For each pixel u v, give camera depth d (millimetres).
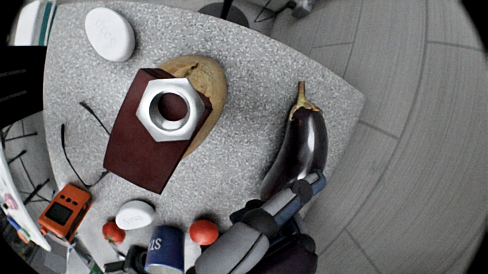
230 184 276
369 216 216
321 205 337
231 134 239
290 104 240
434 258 75
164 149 93
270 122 245
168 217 281
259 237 59
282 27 779
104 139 196
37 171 851
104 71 159
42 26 311
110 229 230
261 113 236
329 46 402
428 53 128
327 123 269
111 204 243
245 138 247
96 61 149
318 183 86
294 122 211
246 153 258
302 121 203
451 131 101
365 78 277
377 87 247
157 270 234
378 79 244
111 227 235
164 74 99
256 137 250
